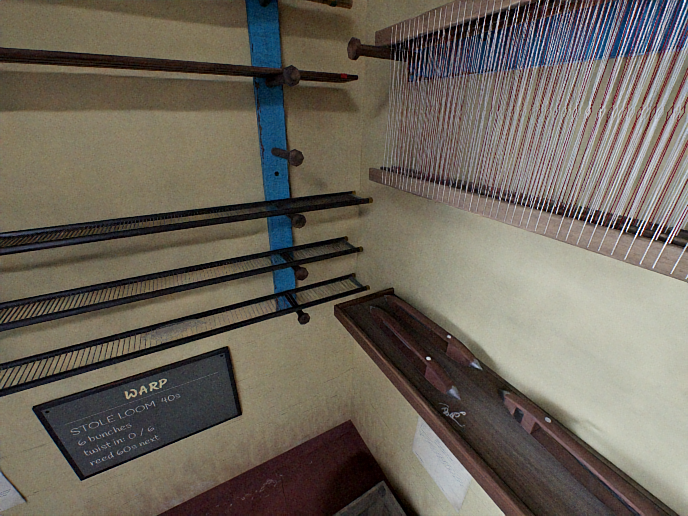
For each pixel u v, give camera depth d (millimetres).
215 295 887
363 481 1329
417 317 747
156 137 668
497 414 548
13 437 765
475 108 562
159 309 822
